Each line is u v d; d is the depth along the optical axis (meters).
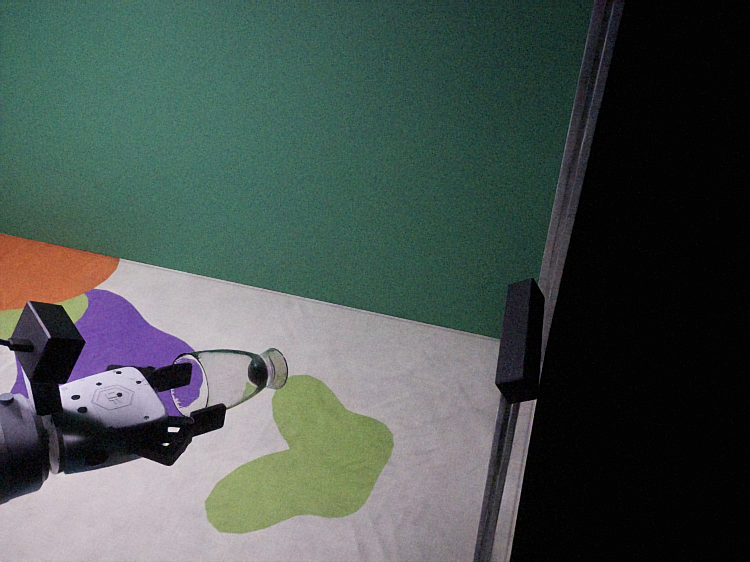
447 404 1.240
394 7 0.994
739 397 0.503
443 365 1.317
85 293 1.511
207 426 0.688
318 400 1.254
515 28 0.956
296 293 1.484
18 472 0.572
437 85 1.051
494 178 1.127
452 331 1.390
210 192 1.367
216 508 1.086
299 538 1.042
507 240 1.202
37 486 0.594
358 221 1.287
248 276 1.500
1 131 1.452
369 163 1.190
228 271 1.511
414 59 1.036
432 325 1.406
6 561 1.028
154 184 1.405
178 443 0.649
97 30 1.197
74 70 1.274
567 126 1.026
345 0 1.011
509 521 1.057
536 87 1.002
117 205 1.487
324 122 1.165
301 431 1.200
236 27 1.101
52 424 0.606
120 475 1.139
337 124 1.159
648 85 1.056
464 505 1.080
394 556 1.016
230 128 1.242
